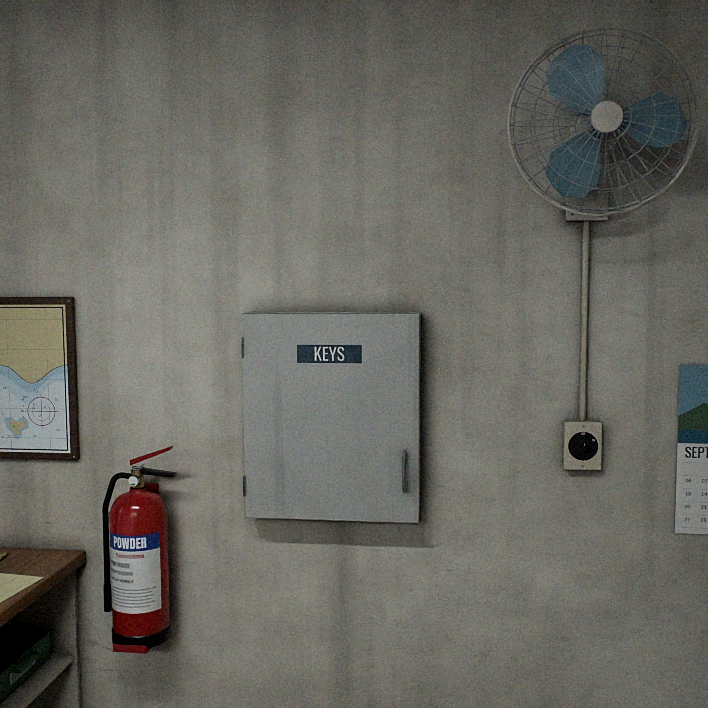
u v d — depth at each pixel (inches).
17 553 87.36
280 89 81.60
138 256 84.97
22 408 87.45
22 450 87.87
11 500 89.20
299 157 81.95
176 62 82.69
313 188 82.04
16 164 85.78
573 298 79.76
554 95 71.35
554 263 79.70
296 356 79.75
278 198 82.58
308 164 81.89
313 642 86.22
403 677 85.31
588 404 80.46
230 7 81.51
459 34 78.95
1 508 89.43
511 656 83.65
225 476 85.86
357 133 81.01
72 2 83.51
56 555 86.65
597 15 77.21
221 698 88.10
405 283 81.70
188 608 87.68
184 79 82.73
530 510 82.10
